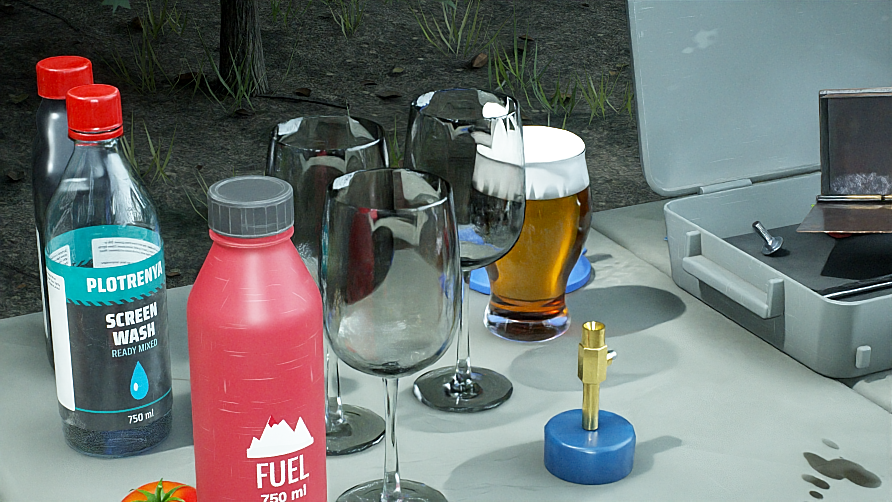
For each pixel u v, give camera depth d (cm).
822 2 151.1
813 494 111.8
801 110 151.0
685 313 138.9
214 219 91.0
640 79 142.3
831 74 152.1
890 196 140.8
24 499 111.1
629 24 141.8
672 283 144.7
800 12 150.1
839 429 120.5
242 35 424.5
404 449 117.4
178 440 118.5
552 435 113.7
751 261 132.2
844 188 145.2
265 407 92.6
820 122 142.0
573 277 142.8
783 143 150.5
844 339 125.8
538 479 113.7
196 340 92.6
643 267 147.9
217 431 93.6
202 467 95.5
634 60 142.0
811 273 139.0
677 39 144.8
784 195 149.1
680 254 141.7
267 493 94.5
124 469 114.7
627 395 125.2
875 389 126.6
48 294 125.0
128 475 113.9
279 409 92.9
